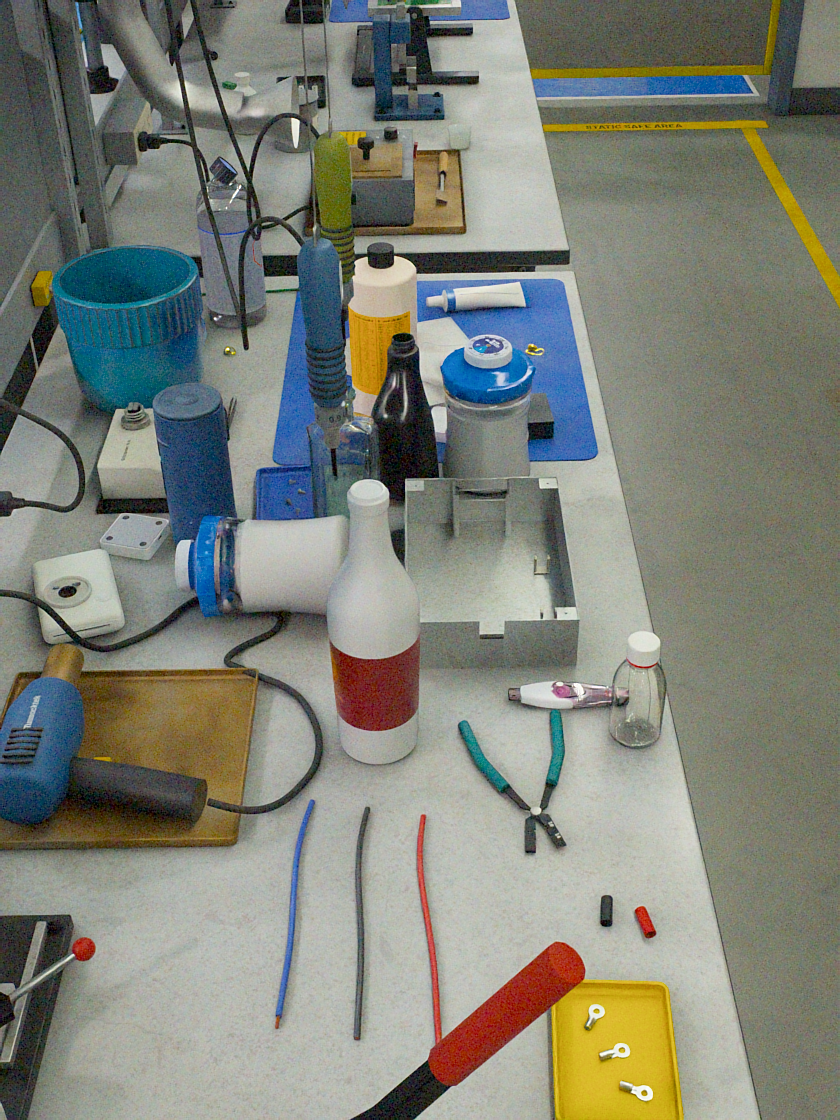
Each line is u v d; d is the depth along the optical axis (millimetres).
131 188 2359
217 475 1450
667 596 2871
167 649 1384
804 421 3421
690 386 3568
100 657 1376
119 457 1577
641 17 5137
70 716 1226
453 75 2764
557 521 1510
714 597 2866
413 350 1520
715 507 3128
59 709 1221
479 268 2192
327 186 1390
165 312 1638
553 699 1297
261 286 1924
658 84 5485
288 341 1906
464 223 2211
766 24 5157
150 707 1313
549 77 5256
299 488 1606
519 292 1976
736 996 2090
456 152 2450
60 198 1924
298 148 2475
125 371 1668
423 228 2179
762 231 4340
